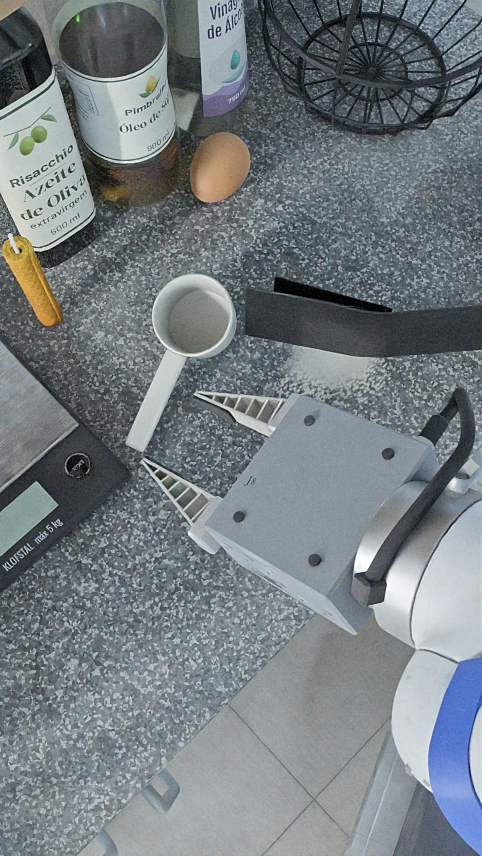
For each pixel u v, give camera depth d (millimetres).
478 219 637
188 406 587
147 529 559
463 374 596
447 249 629
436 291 617
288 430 421
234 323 576
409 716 307
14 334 604
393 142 660
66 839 498
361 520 373
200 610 542
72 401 588
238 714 1370
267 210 639
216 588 546
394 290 617
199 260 625
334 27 696
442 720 285
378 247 629
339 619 378
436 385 593
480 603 315
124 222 635
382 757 1222
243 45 596
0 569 535
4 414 564
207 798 1329
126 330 606
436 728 284
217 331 597
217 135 610
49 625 538
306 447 410
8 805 504
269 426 447
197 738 1358
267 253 627
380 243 630
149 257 625
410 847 1097
